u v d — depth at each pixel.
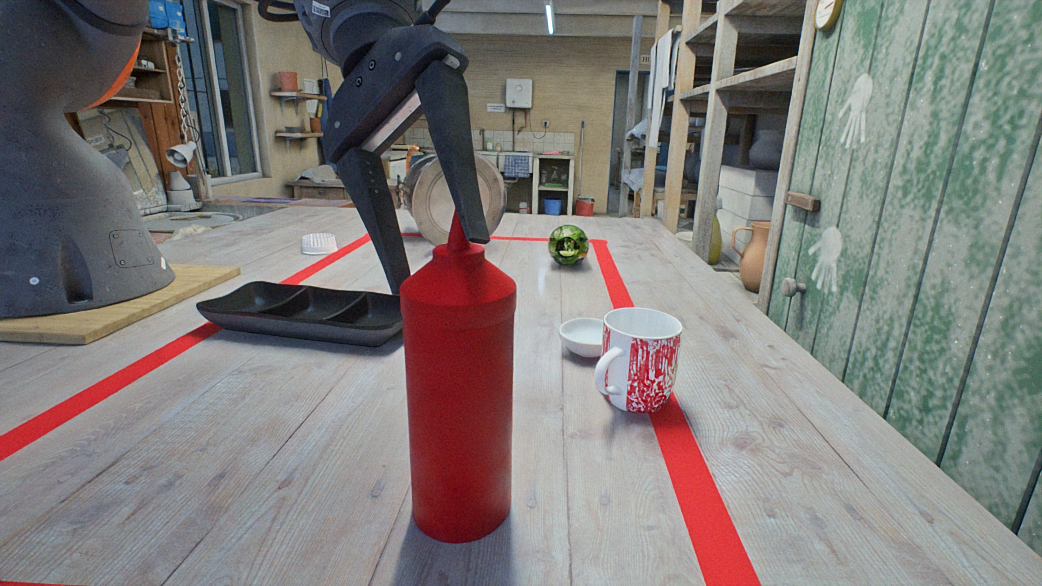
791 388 0.562
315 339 0.641
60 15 0.646
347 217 1.504
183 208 2.684
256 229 1.298
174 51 2.835
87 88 0.690
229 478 0.393
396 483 0.393
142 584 0.302
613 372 0.494
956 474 0.509
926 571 0.328
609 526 0.357
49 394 0.503
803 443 0.462
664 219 1.973
